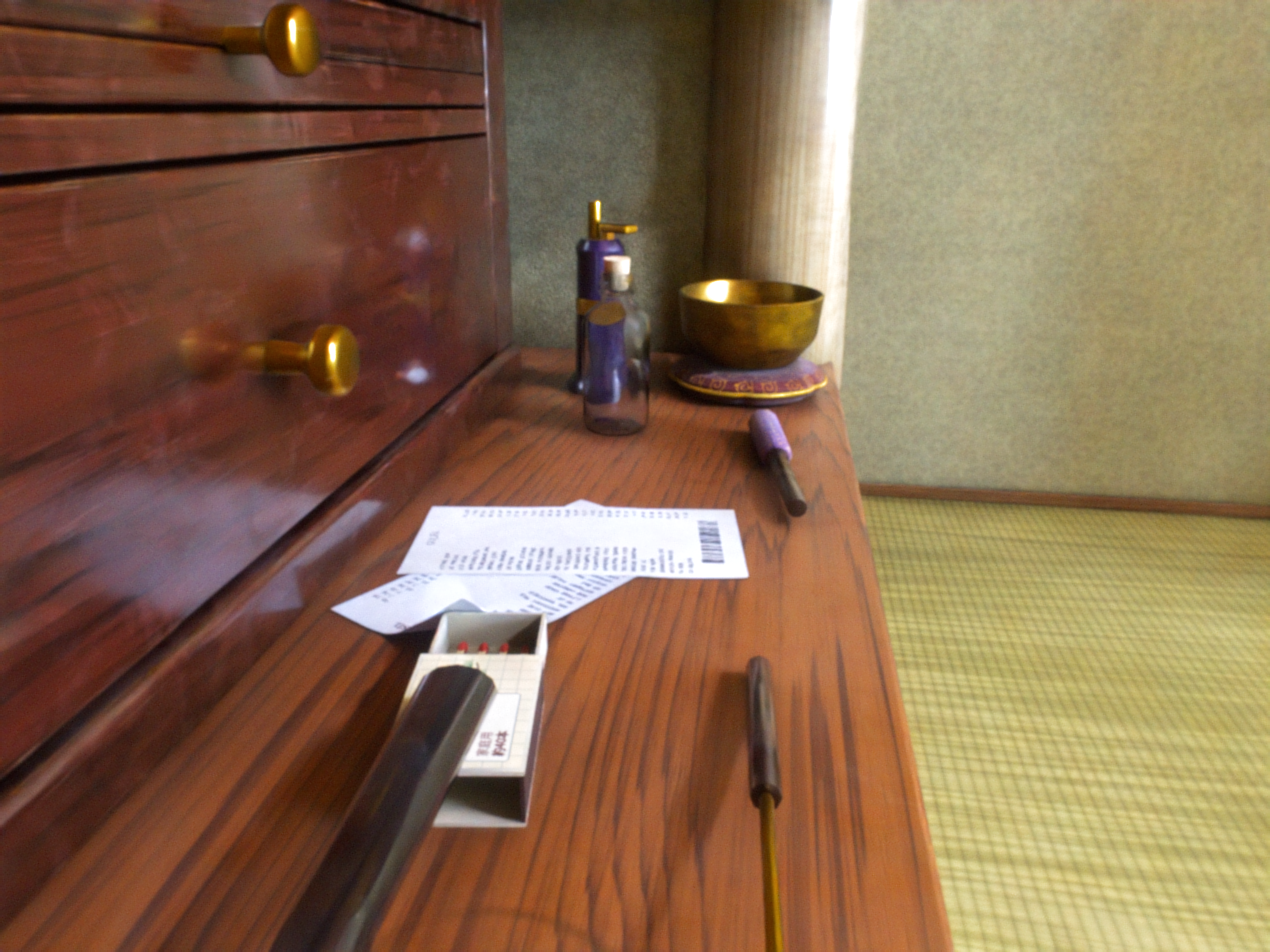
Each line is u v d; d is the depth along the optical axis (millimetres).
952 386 1701
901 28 1518
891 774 289
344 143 392
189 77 286
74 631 250
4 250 220
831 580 407
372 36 412
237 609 321
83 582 252
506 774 260
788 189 692
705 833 264
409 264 466
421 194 477
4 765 229
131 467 268
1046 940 833
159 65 272
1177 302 1605
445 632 342
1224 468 1689
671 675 337
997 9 1493
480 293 584
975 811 985
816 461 543
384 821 206
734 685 332
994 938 834
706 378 640
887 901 243
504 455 545
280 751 295
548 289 773
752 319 616
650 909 239
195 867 250
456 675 274
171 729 287
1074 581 1468
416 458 479
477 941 229
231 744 298
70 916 235
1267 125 1499
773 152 684
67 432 243
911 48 1526
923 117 1558
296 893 243
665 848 259
